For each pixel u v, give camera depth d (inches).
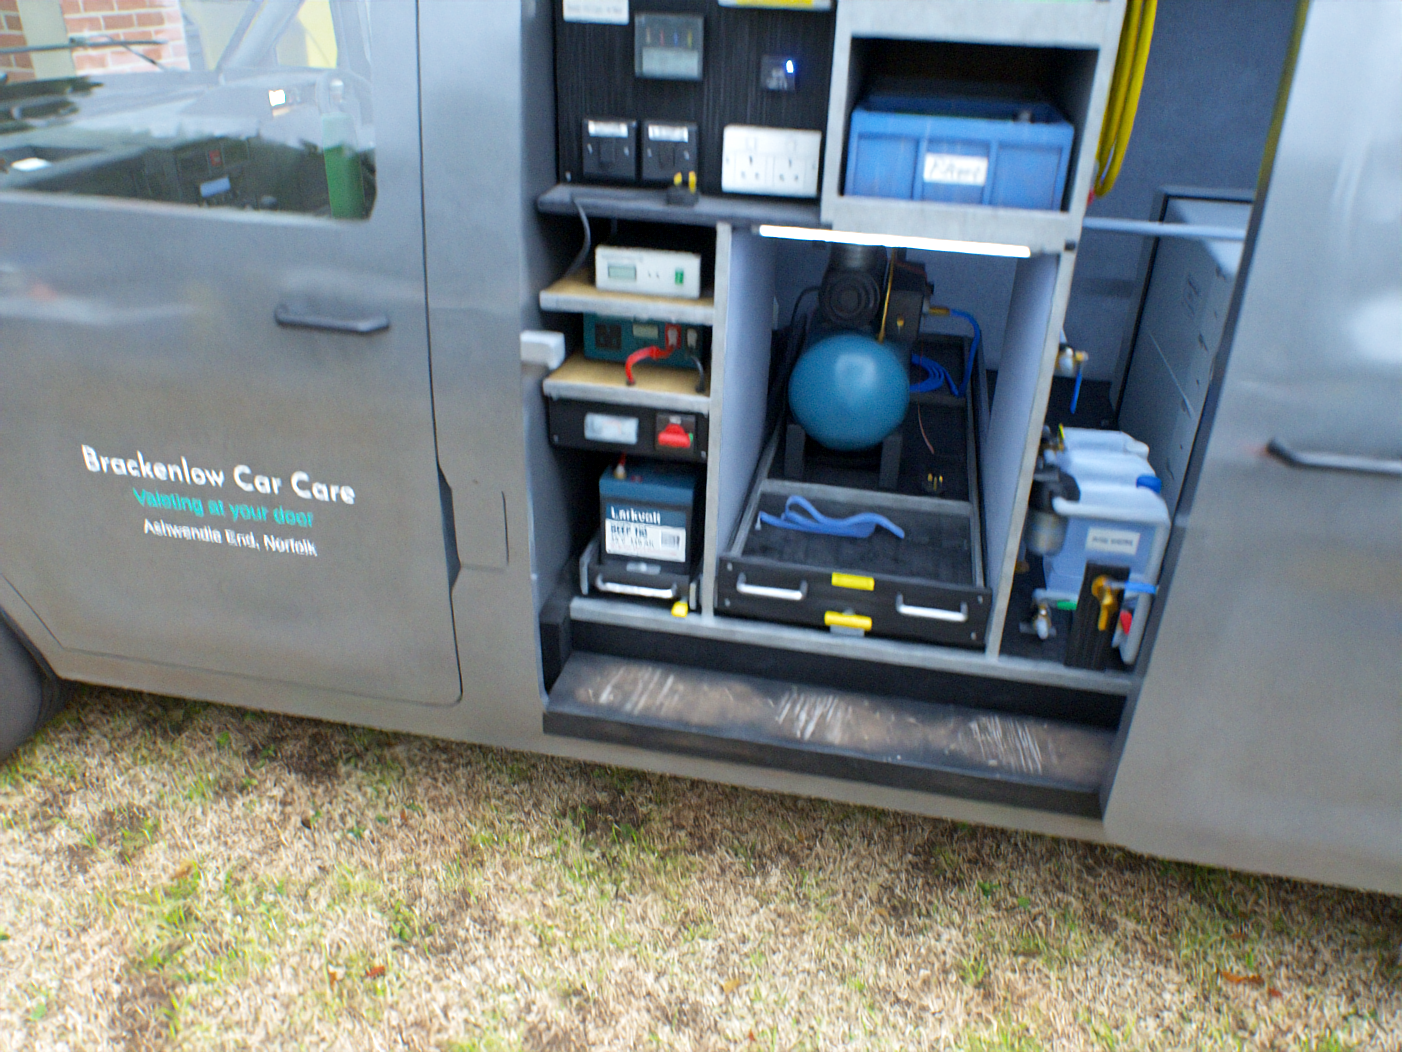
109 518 73.93
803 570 74.49
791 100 65.33
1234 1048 73.94
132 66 198.92
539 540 76.37
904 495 86.30
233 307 64.34
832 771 72.52
